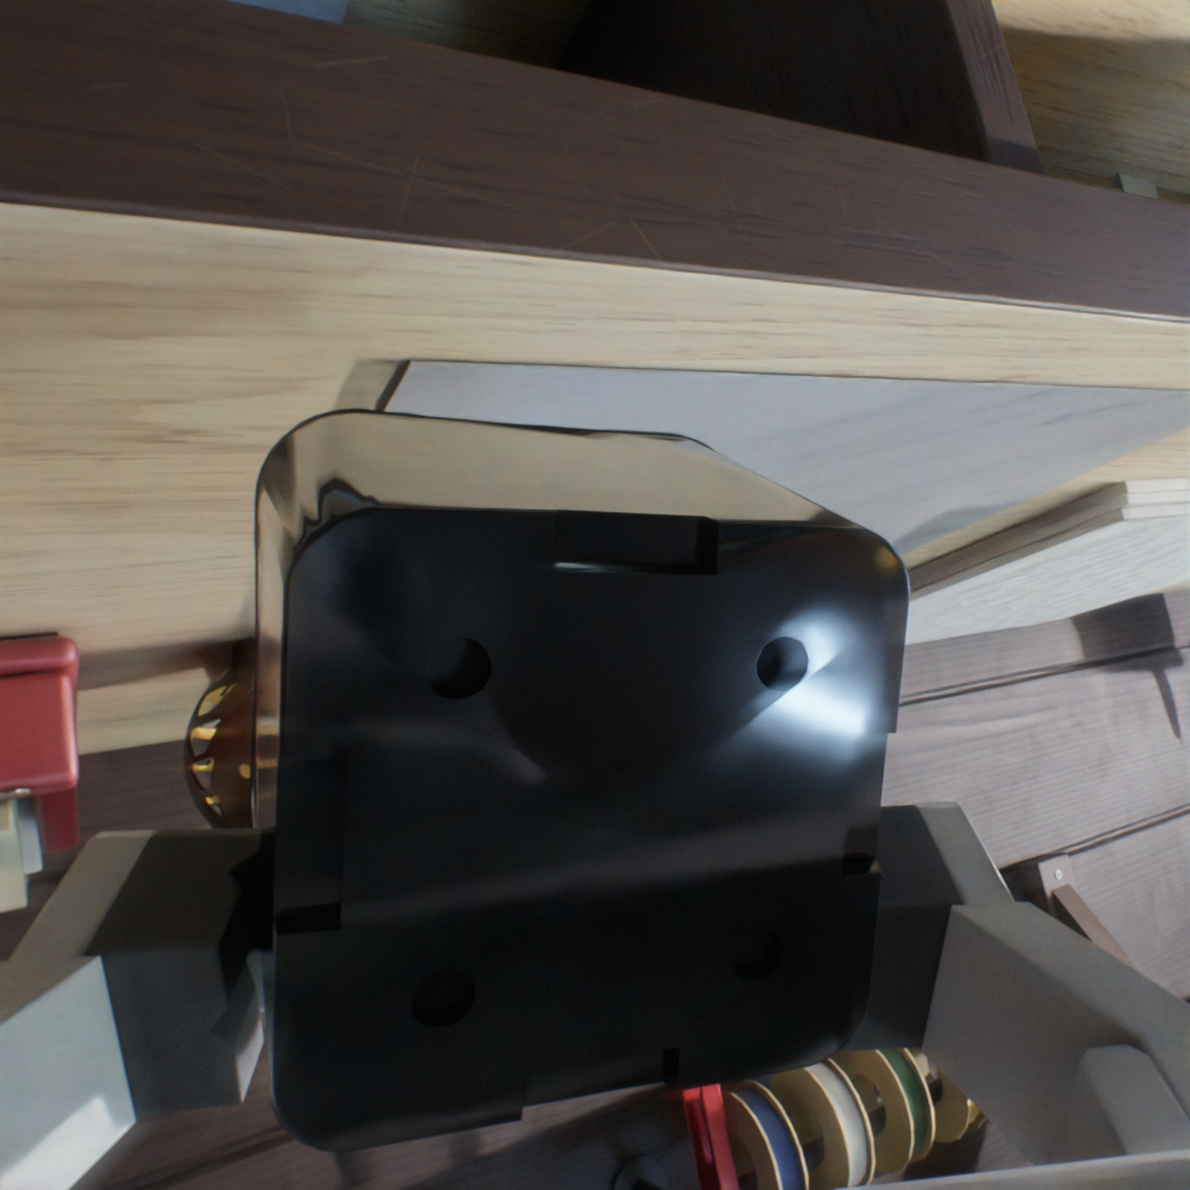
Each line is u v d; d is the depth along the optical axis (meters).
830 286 0.162
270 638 0.081
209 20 0.118
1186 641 0.928
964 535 0.411
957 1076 0.096
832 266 0.162
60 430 0.152
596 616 0.073
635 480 0.090
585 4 0.359
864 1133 0.514
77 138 0.106
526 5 0.353
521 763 0.072
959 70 0.220
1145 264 0.213
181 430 0.161
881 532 0.361
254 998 0.090
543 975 0.075
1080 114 0.442
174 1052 0.083
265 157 0.117
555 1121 0.524
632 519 0.075
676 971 0.079
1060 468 0.324
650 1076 0.082
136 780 0.469
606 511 0.074
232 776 0.283
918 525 0.364
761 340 0.178
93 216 0.108
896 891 0.093
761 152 0.161
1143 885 0.805
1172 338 0.226
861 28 0.245
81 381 0.140
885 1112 0.553
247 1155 0.453
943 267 0.177
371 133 0.125
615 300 0.151
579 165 0.141
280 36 0.122
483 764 0.071
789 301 0.165
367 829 0.069
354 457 0.084
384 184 0.124
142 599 0.246
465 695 0.070
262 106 0.118
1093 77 0.417
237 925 0.085
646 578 0.074
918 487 0.306
